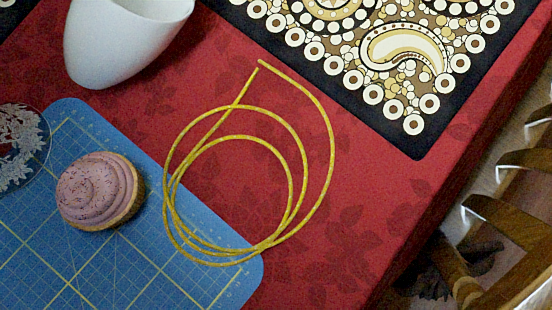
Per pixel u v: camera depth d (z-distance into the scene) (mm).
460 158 737
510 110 933
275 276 667
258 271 666
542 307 578
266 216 682
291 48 726
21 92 717
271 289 664
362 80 717
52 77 722
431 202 715
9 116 672
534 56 869
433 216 841
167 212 681
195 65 725
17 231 677
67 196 632
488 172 996
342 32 731
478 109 712
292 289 664
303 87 716
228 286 662
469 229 975
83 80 678
